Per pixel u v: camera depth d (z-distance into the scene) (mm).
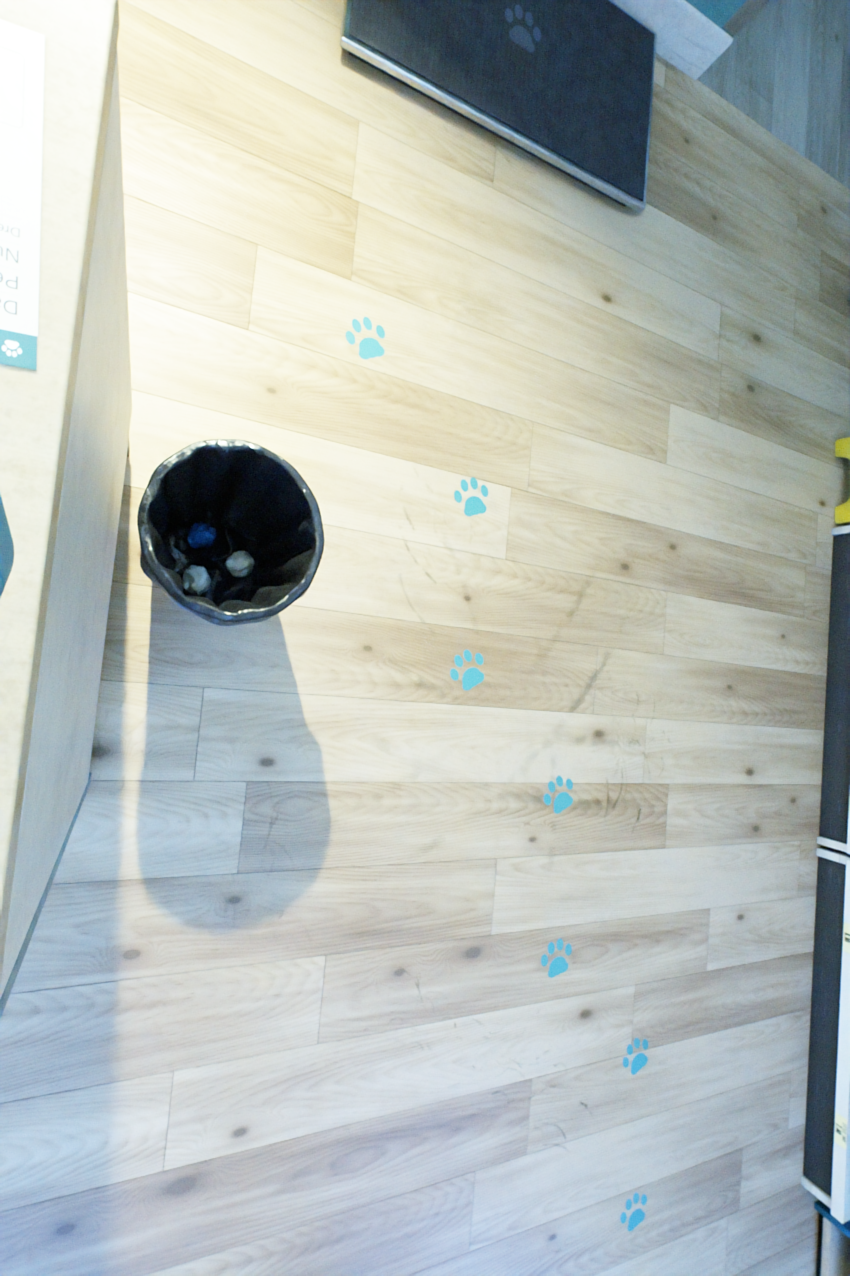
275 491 899
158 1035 1067
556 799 1451
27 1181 980
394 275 1288
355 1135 1221
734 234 1764
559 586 1467
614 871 1528
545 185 1467
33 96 345
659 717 1604
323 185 1223
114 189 460
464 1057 1333
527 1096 1403
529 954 1412
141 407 1071
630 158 1516
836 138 1991
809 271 1917
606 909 1515
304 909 1183
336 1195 1202
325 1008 1198
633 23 1528
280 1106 1157
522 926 1405
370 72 1272
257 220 1164
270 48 1180
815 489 1913
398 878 1271
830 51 1984
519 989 1398
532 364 1442
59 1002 1003
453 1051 1321
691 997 1640
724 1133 1688
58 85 352
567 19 1435
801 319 1895
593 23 1470
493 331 1395
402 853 1276
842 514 1933
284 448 1180
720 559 1717
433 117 1336
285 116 1191
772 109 1850
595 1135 1489
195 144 1117
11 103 341
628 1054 1539
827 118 1971
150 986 1062
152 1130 1060
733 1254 1696
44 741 425
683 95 1681
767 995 1776
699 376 1691
